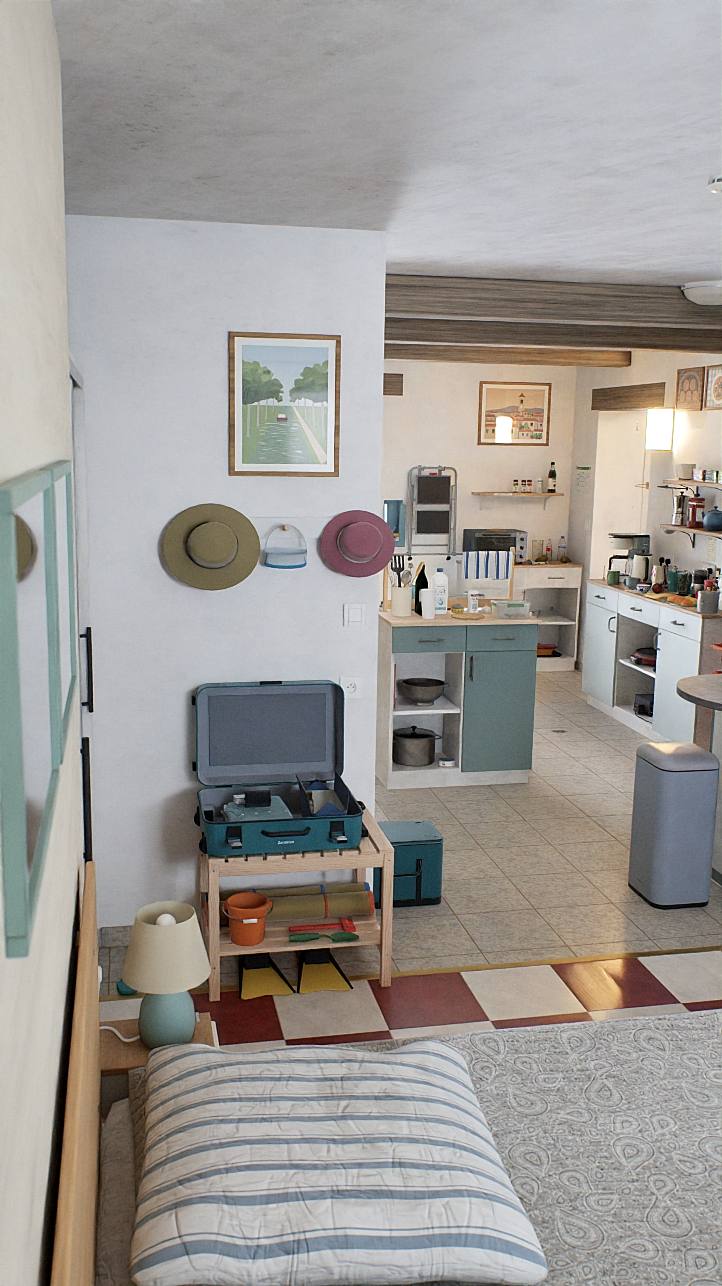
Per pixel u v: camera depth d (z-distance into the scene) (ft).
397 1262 5.409
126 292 11.994
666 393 24.631
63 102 7.786
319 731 13.248
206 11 6.083
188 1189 5.654
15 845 2.858
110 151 9.109
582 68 6.919
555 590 30.360
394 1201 5.638
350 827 11.944
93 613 12.537
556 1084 7.332
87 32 6.426
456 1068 7.092
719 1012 8.262
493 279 15.869
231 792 12.820
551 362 25.897
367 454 12.824
